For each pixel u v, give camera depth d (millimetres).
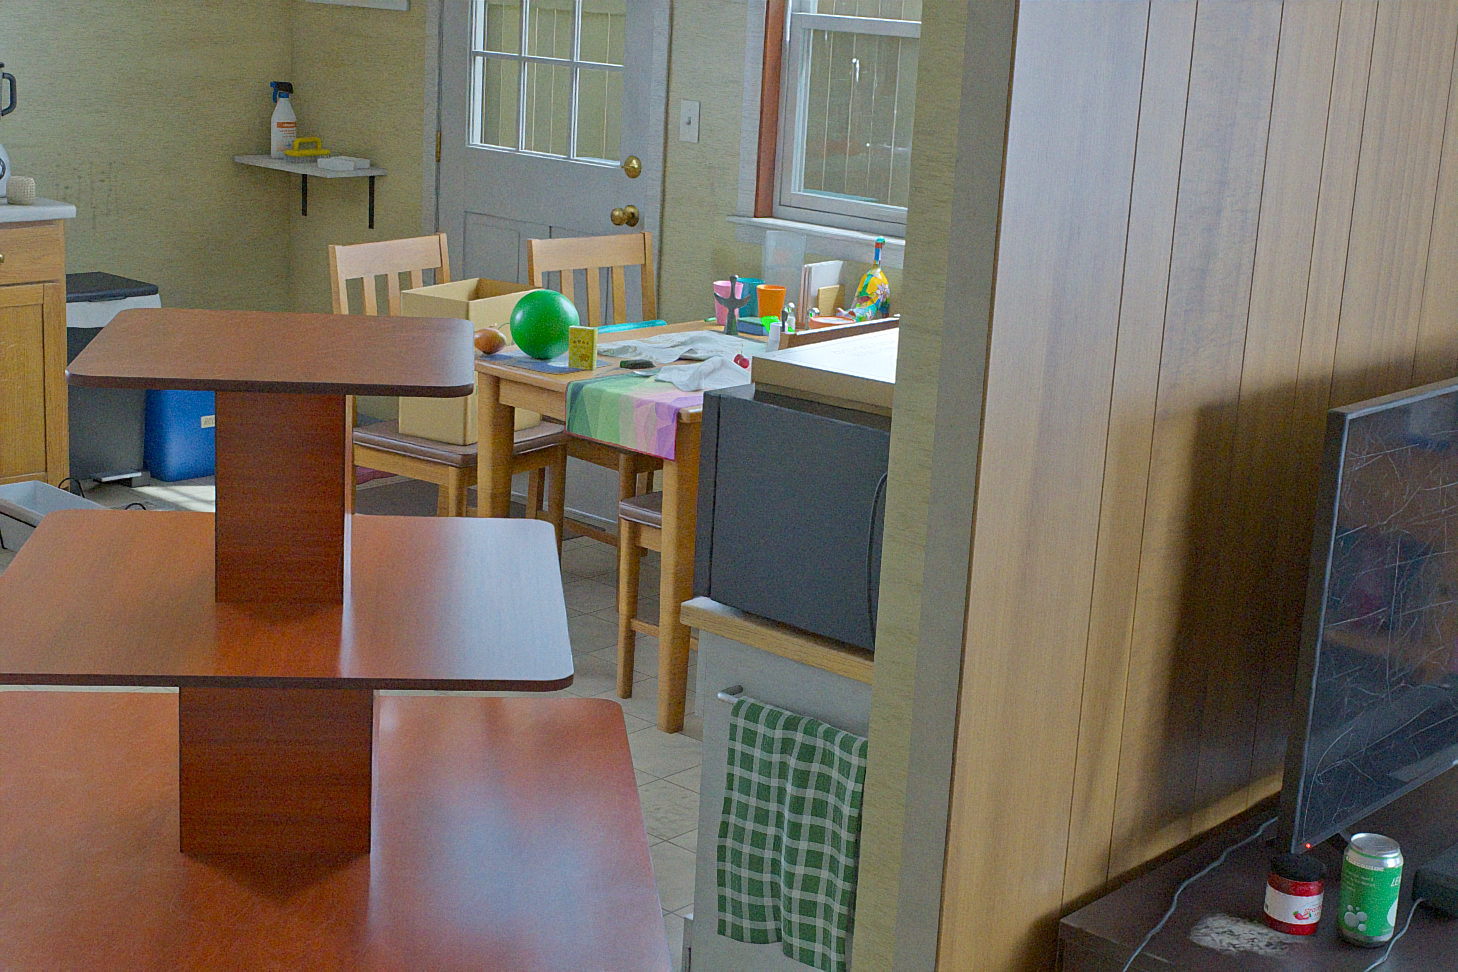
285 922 3281
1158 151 2461
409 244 5662
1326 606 2592
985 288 2278
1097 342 2444
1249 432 2763
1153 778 2754
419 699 4263
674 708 4809
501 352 5083
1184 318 2581
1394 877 2526
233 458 3412
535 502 5868
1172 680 2740
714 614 2851
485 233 6701
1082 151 2343
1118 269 2447
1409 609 2781
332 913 3320
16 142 6521
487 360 4971
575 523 5764
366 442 5475
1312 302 2822
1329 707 2656
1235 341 2687
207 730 3462
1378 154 2881
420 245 5697
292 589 3474
